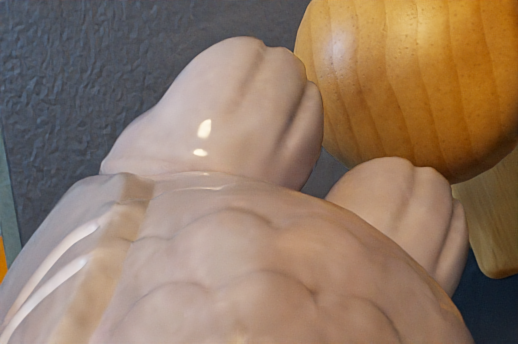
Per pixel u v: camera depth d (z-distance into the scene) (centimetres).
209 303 8.8
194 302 8.9
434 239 12.7
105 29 24.6
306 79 12.8
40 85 25.3
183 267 9.3
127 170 12.1
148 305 9.0
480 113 14.3
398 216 12.7
